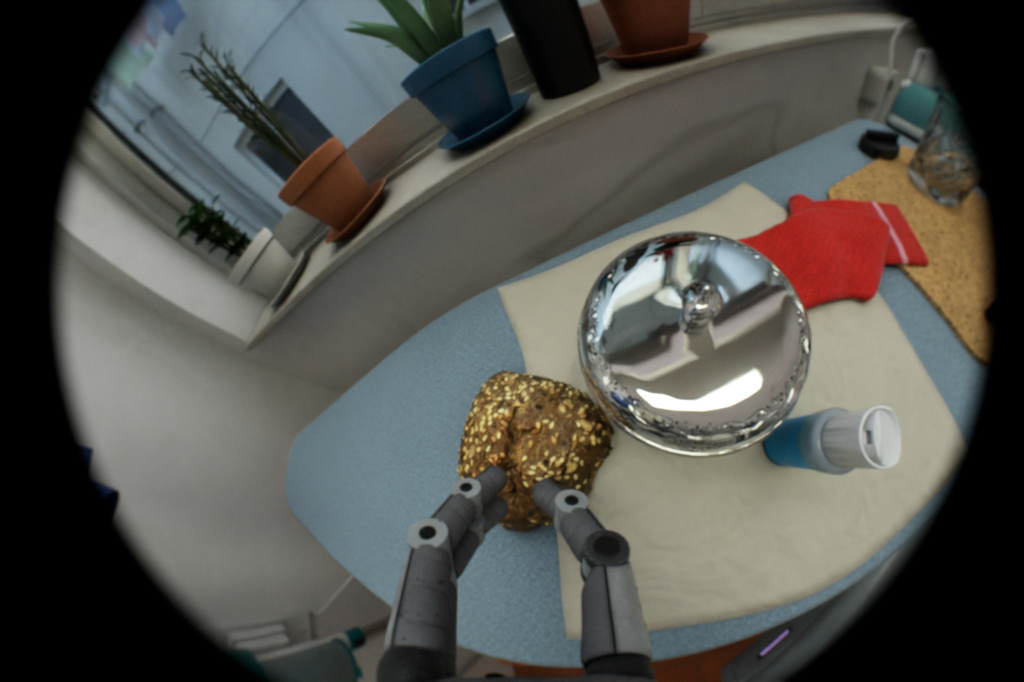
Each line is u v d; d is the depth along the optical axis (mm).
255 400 374
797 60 159
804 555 51
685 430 73
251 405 361
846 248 107
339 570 313
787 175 175
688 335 89
